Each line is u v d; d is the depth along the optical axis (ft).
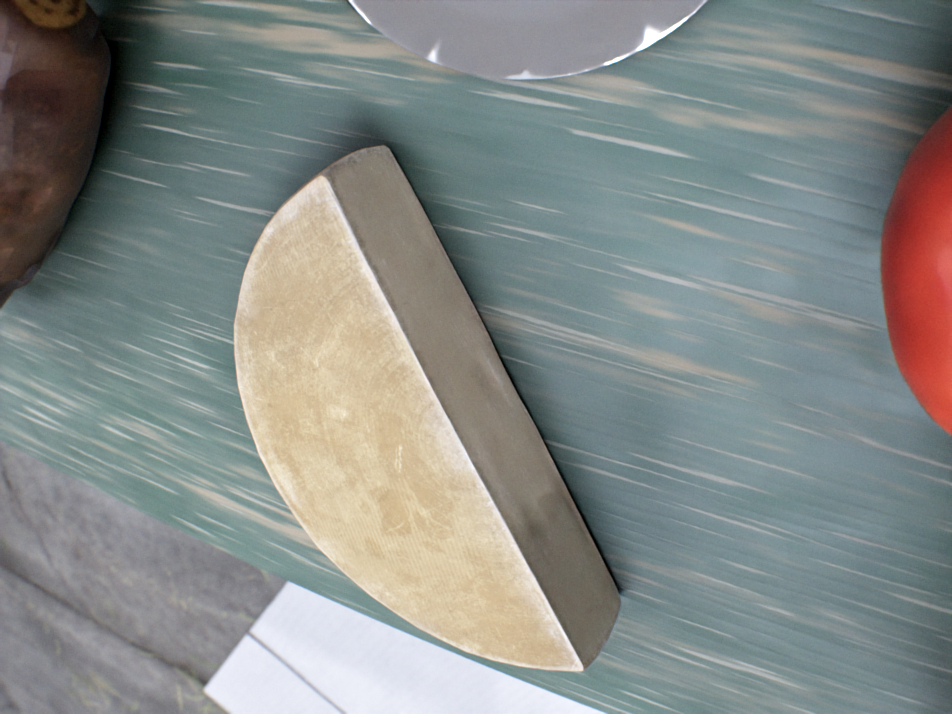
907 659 0.676
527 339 0.711
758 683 0.756
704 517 0.707
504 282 0.698
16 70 0.631
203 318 0.869
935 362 0.411
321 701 4.318
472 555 0.703
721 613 0.741
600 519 0.755
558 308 0.686
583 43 0.581
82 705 5.887
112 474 1.067
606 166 0.619
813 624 0.703
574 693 0.865
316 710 4.380
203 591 4.398
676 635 0.774
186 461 0.982
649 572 0.757
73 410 1.047
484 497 0.669
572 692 0.866
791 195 0.569
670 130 0.588
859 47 0.509
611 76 0.590
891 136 0.523
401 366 0.654
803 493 0.658
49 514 4.827
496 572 0.699
